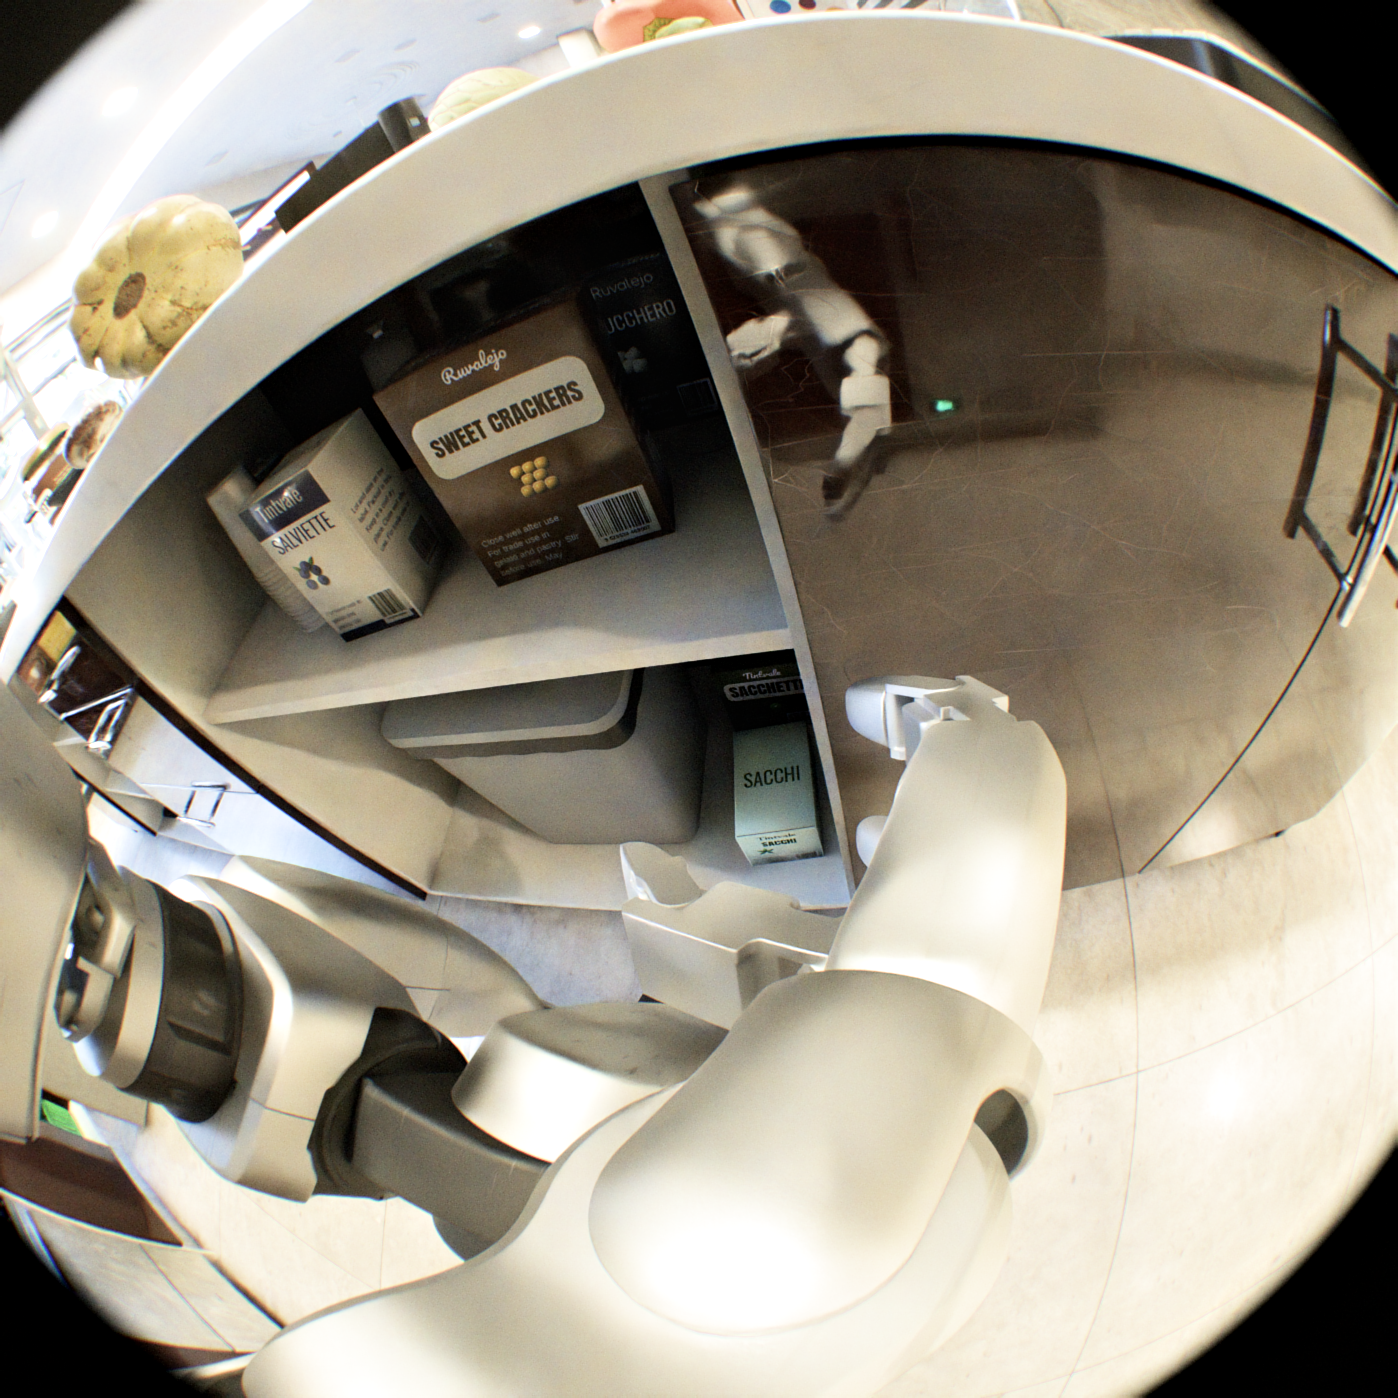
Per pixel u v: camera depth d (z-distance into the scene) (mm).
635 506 411
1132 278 121
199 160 1854
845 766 391
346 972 165
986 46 54
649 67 78
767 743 781
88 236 1484
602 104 87
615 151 98
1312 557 175
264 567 479
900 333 167
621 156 100
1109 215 106
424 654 442
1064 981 608
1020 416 181
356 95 2609
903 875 91
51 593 261
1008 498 212
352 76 2156
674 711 767
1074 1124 463
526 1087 150
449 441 359
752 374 190
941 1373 226
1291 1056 304
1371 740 286
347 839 764
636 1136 53
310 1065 126
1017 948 72
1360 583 134
